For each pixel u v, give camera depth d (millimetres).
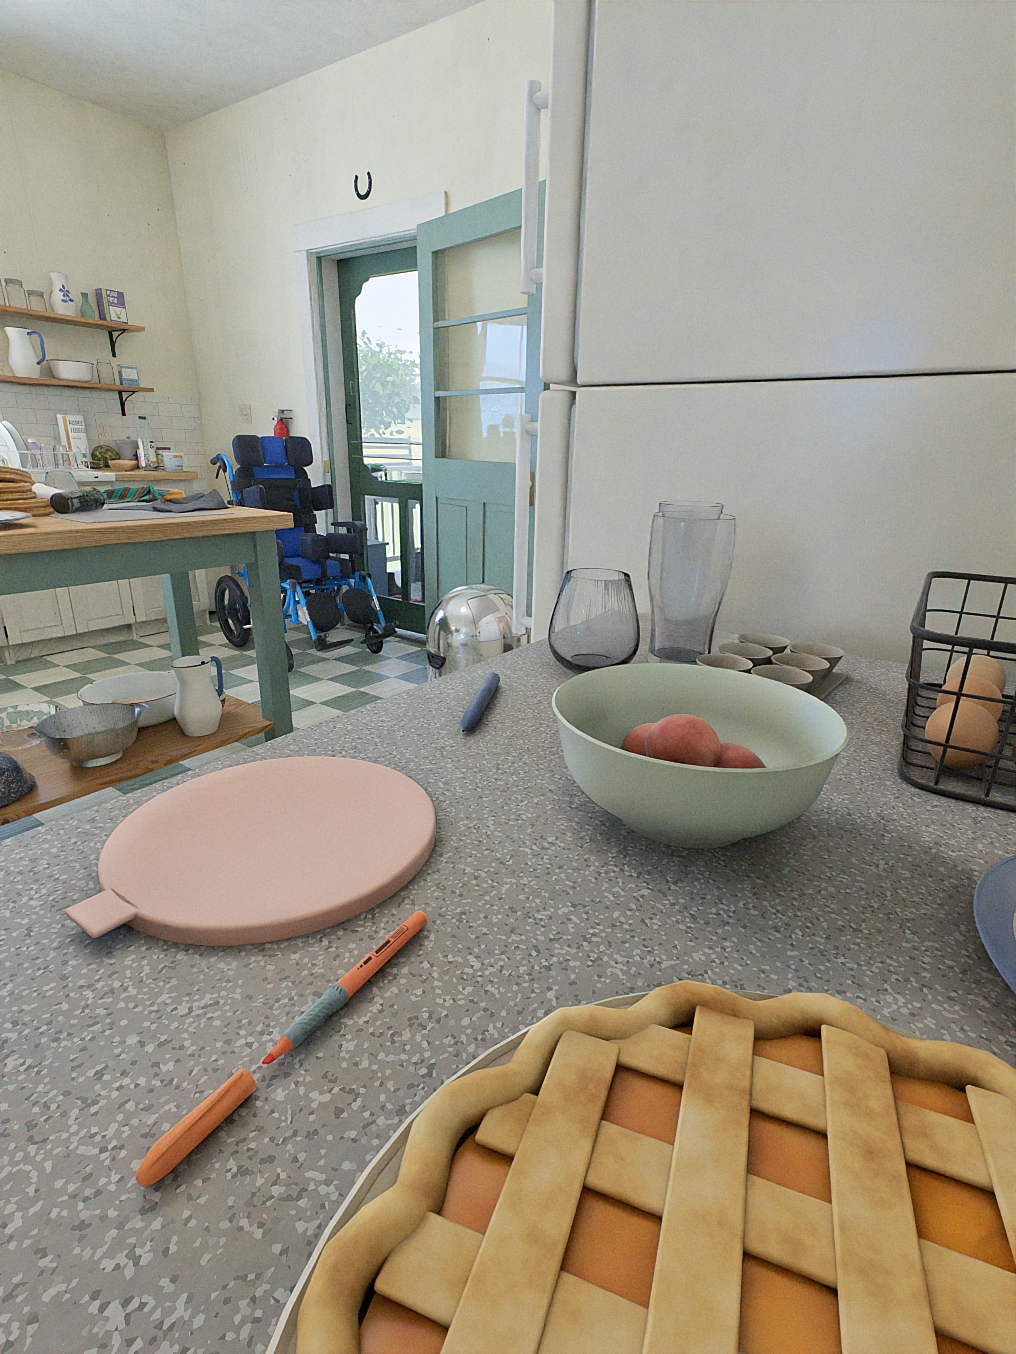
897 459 733
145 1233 198
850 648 807
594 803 436
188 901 320
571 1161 174
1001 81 620
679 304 822
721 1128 183
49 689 3139
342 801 413
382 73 3107
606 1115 191
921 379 704
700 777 331
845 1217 164
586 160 855
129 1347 175
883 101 669
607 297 870
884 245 695
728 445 829
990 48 619
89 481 3517
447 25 2873
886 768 495
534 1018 273
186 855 357
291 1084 243
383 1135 226
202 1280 188
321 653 3760
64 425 3825
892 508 747
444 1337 144
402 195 3205
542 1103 189
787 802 347
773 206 742
